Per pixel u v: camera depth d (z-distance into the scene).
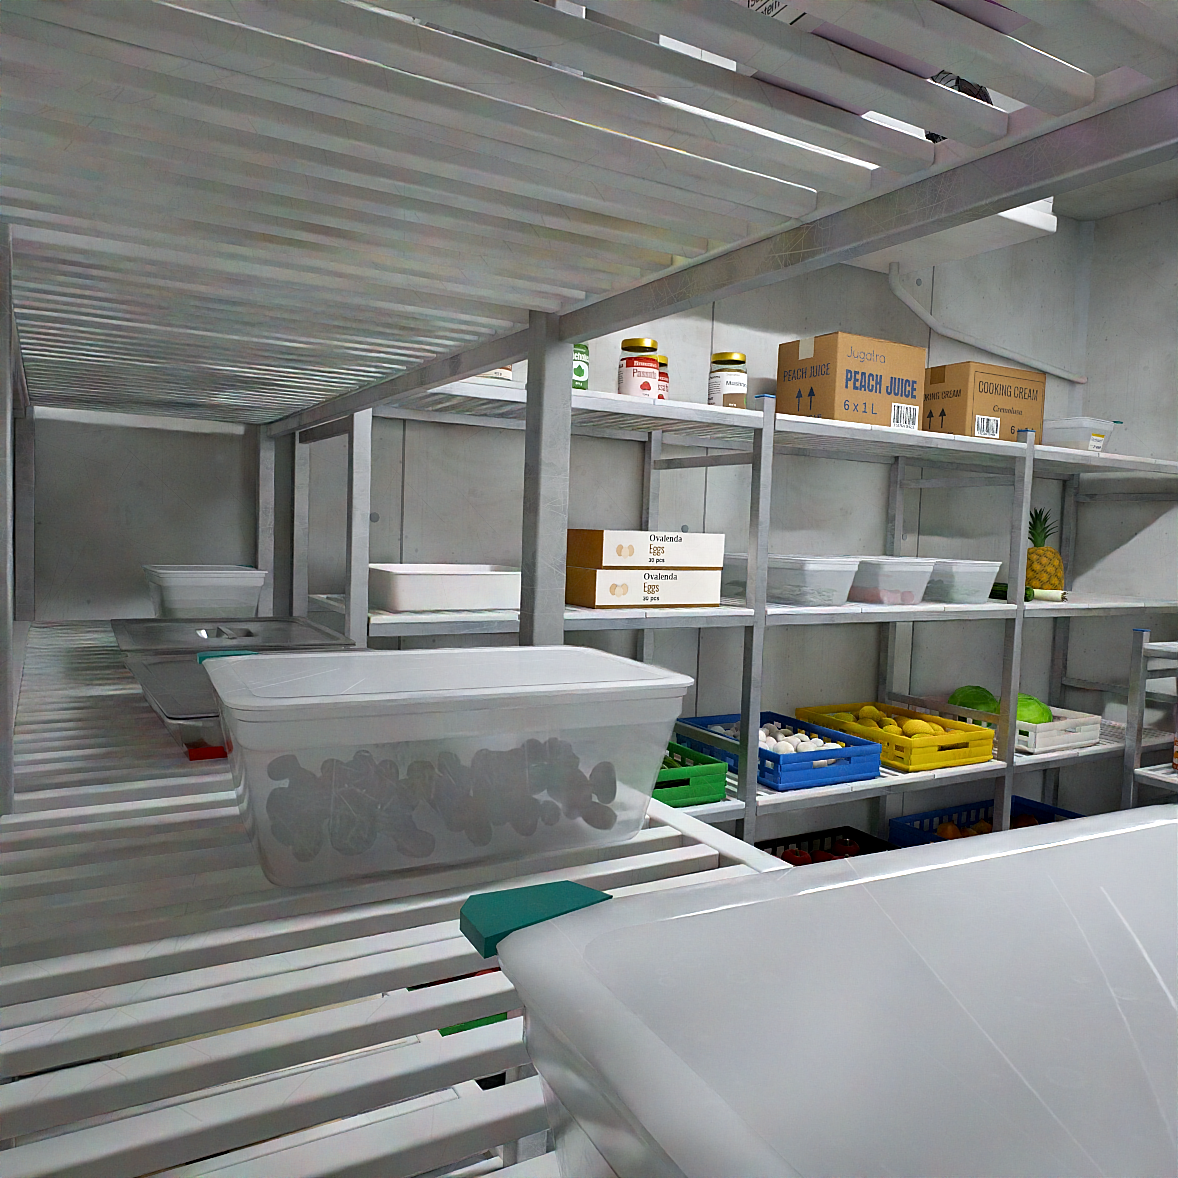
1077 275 3.068
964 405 2.362
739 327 2.386
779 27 0.332
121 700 0.957
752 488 1.900
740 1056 0.162
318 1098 0.315
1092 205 2.916
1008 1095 0.153
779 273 0.539
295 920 0.450
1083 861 0.268
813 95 0.392
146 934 0.444
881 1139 0.141
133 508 1.715
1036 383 2.472
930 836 2.615
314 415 1.461
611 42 0.342
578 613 1.685
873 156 0.423
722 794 1.904
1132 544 2.939
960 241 2.215
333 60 0.366
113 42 0.346
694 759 1.993
